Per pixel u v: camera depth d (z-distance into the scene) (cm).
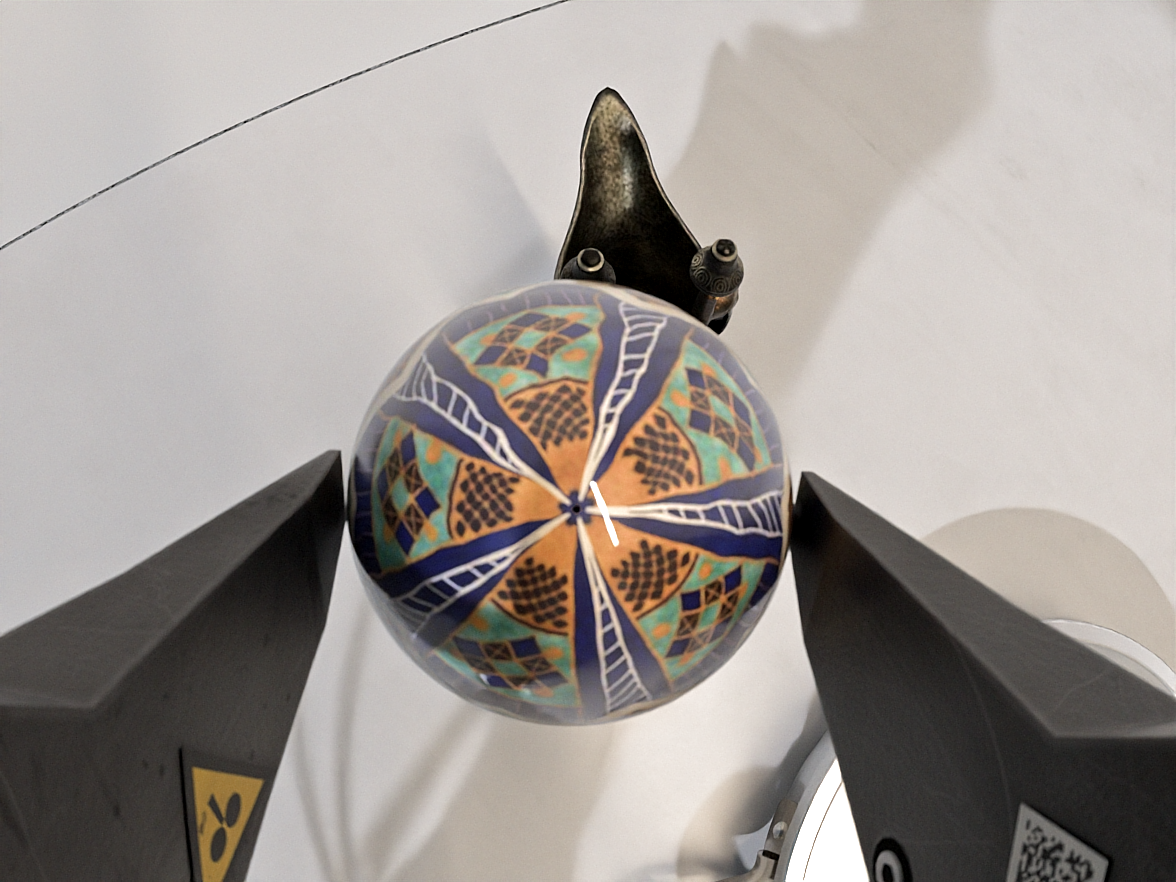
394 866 35.3
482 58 46.3
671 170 45.1
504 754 37.0
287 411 40.4
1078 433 42.9
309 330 41.5
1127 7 52.6
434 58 46.2
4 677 5.5
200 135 43.5
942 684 7.3
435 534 8.2
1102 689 6.3
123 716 5.8
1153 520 41.9
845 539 9.3
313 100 45.0
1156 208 47.5
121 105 38.0
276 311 41.7
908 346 43.4
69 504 38.4
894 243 44.9
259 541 8.2
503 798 36.5
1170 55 51.7
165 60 37.0
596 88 46.2
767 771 37.5
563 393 8.1
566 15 47.5
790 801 34.4
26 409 39.4
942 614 7.5
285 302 41.8
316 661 37.5
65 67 33.6
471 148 44.7
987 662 6.8
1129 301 45.4
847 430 42.0
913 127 47.2
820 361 42.8
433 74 45.9
